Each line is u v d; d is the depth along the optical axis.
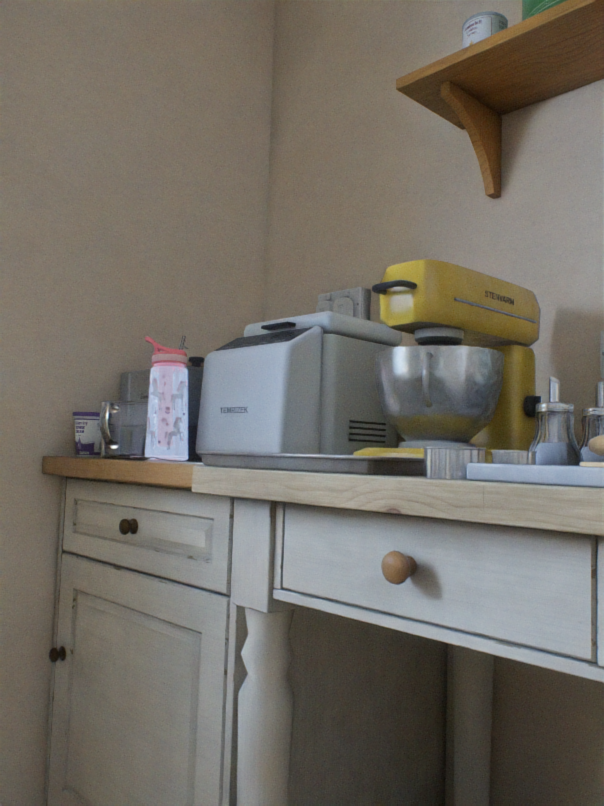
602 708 1.258
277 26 2.085
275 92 2.067
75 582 1.489
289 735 0.974
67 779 1.456
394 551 0.780
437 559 0.768
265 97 2.063
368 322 1.406
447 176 1.596
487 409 1.091
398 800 1.361
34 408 1.554
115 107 1.719
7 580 1.501
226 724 1.099
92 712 1.397
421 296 1.072
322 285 1.861
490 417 1.109
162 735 1.219
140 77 1.771
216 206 1.924
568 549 0.664
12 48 1.548
